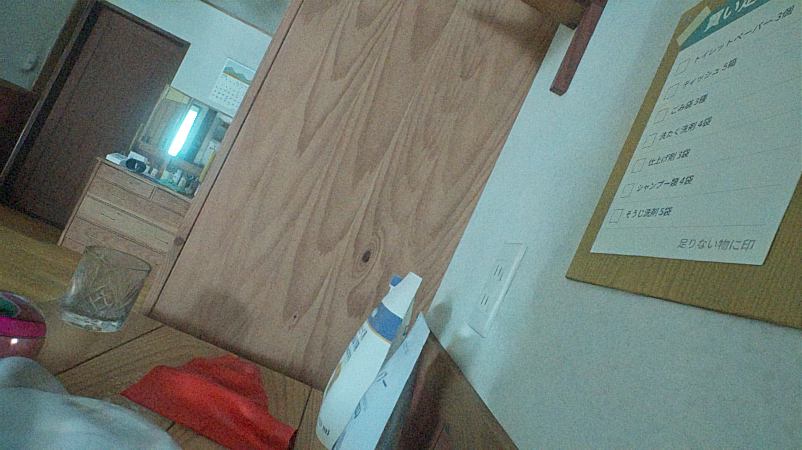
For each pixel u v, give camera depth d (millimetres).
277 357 786
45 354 461
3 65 3225
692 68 321
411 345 418
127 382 481
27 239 3101
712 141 265
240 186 776
